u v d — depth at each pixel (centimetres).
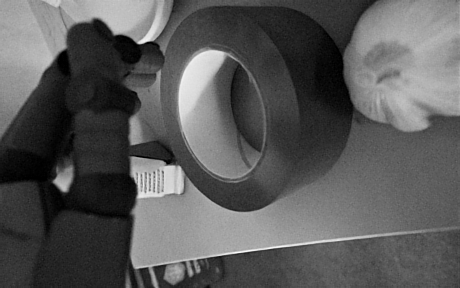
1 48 88.4
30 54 94.9
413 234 103.7
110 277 11.5
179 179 33.9
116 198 11.8
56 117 13.2
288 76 16.8
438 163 17.7
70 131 13.7
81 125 12.2
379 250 112.6
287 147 17.9
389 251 110.3
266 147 18.9
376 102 14.7
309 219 24.3
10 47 89.2
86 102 12.3
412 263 106.2
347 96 19.6
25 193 11.7
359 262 118.9
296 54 17.5
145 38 30.7
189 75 23.2
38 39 89.8
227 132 26.5
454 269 98.7
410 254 105.9
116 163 12.2
